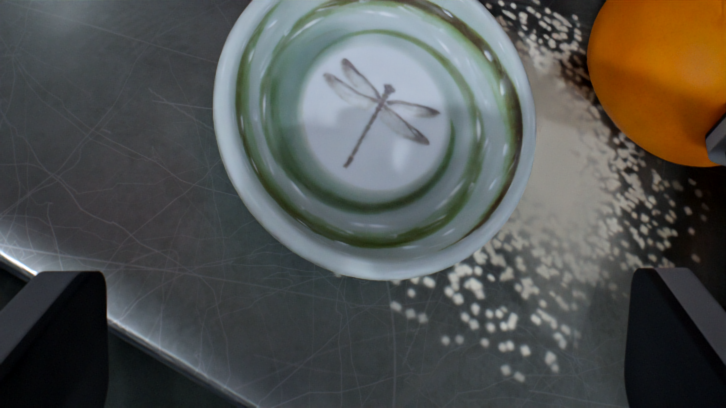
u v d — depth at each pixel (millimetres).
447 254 176
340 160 192
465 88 217
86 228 169
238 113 176
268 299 178
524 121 206
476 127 212
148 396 847
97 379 87
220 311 173
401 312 190
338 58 206
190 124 191
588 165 236
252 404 167
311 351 177
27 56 182
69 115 179
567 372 201
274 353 173
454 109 213
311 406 171
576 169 233
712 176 258
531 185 223
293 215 172
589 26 268
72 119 179
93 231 170
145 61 194
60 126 177
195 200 182
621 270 224
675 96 201
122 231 172
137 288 168
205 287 174
